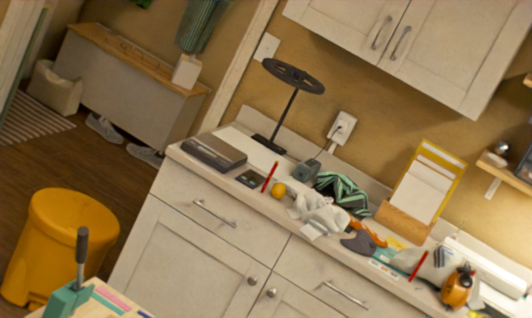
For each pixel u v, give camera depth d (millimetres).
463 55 2817
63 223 3141
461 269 2675
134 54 5265
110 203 4377
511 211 3142
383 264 2764
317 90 3031
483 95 2805
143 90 5117
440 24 2827
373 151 3286
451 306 2675
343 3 2926
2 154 4312
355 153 3311
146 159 5053
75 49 5233
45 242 3143
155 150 5051
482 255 3163
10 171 4189
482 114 3129
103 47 5151
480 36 2789
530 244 3135
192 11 5279
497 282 2881
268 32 3358
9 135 4530
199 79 5385
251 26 3367
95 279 1932
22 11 3721
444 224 3195
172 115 5076
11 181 4102
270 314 2847
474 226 3196
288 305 2830
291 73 3040
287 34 3334
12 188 4045
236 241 2851
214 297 2917
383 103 3246
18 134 4592
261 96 3406
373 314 2727
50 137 4765
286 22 3328
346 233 2866
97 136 5083
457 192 3200
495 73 2782
